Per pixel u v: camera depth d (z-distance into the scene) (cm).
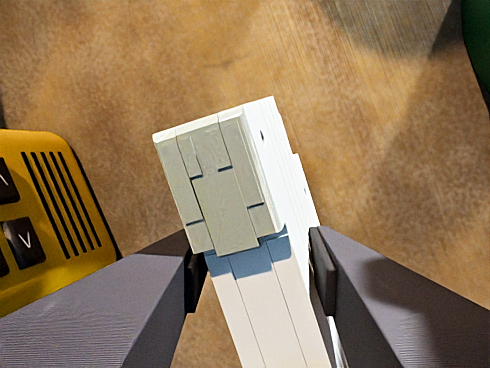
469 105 14.1
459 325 5.9
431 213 14.5
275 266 9.3
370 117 14.7
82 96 16.9
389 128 14.6
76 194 15.7
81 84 16.9
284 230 9.2
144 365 5.8
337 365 10.3
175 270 8.0
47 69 17.2
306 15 15.0
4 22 17.5
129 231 16.8
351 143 14.9
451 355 5.1
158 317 6.6
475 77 14.0
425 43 14.3
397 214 14.7
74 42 16.9
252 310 9.6
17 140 14.2
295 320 9.5
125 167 16.7
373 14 14.6
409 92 14.5
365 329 6.5
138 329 5.6
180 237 10.4
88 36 16.8
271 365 9.8
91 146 17.0
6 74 17.6
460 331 5.7
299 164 14.2
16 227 12.3
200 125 8.4
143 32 16.3
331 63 14.9
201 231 8.8
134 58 16.4
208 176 8.6
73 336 5.4
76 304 6.4
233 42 15.6
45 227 13.6
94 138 16.9
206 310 16.3
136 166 16.6
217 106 15.8
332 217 15.2
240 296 9.6
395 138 14.6
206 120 8.5
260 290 9.5
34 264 12.5
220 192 8.6
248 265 9.4
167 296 7.2
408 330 5.7
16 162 13.7
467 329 5.8
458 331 5.7
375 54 14.6
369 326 6.3
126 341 5.3
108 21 16.6
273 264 9.3
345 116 14.9
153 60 16.3
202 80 15.9
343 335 8.1
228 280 9.6
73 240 14.5
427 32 14.2
